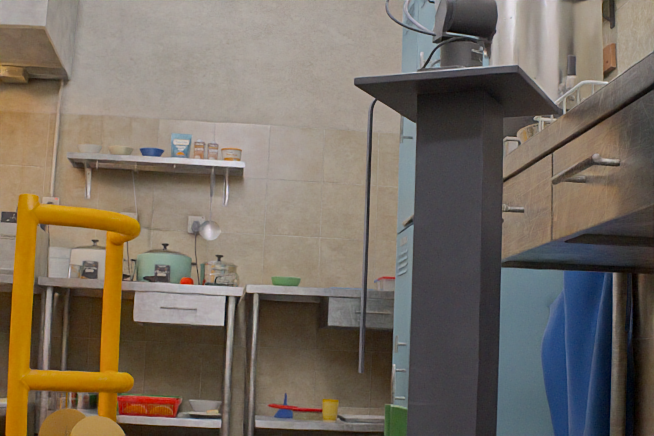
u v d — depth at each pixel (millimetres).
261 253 5639
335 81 5819
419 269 1459
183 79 5723
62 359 5358
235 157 5507
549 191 1612
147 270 5232
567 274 2858
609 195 1355
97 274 5169
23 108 5601
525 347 3091
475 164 1446
